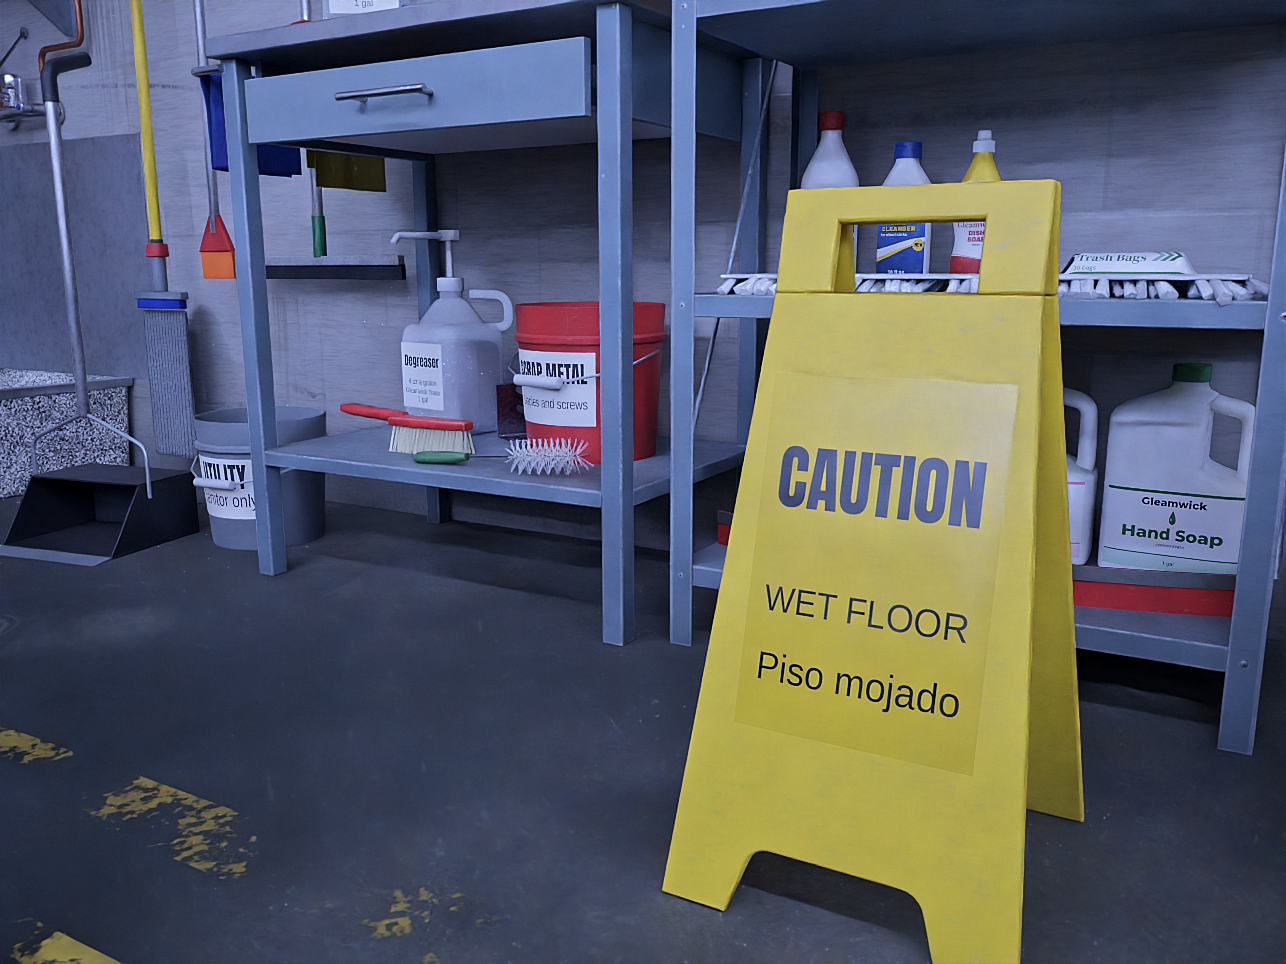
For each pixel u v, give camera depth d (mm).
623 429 1498
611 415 1497
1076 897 939
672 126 1428
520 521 2249
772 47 1580
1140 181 1559
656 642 1576
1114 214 1584
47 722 1309
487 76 1502
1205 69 1495
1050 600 981
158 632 1628
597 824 1065
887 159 1736
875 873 854
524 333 1741
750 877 972
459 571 1944
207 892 953
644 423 1765
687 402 1490
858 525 879
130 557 2048
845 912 919
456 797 1120
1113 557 1481
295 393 2521
